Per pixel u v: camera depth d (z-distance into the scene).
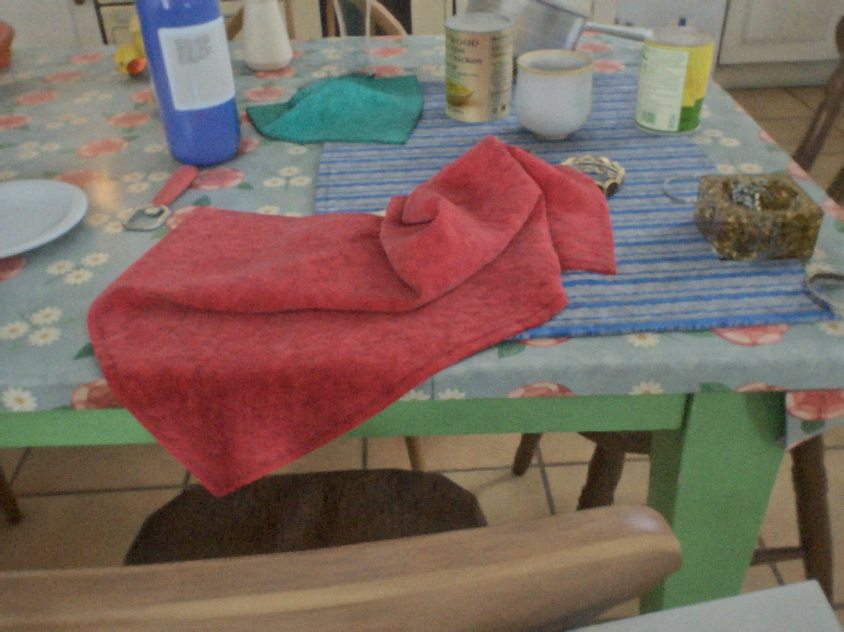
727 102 0.998
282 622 0.299
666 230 0.719
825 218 0.737
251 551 0.831
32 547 1.401
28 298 0.664
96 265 0.706
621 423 0.656
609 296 0.632
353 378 0.564
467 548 0.309
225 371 0.568
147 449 1.599
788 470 1.498
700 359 0.568
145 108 1.046
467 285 0.643
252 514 0.870
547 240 0.670
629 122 0.940
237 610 0.289
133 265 0.697
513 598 0.325
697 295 0.629
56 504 1.484
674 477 0.694
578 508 1.063
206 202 0.805
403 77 1.062
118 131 0.979
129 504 1.478
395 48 1.241
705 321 0.599
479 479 1.503
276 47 1.148
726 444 0.660
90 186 0.846
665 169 0.828
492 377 0.570
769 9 3.036
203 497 0.888
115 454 1.590
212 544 0.839
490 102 0.939
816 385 0.576
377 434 0.662
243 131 0.966
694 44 0.854
